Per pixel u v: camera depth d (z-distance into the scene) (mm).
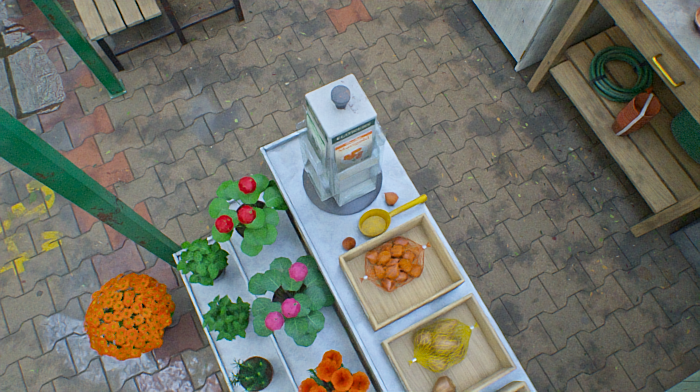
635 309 2229
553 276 2271
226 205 1463
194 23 2539
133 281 1934
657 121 2278
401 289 1335
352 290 1341
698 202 1901
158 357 2140
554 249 2310
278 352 1502
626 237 2333
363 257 1361
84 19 2315
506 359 1224
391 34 2670
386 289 1303
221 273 1738
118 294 1872
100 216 1418
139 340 1856
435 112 2527
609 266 2289
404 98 2549
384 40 2656
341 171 1195
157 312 1898
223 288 1816
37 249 2280
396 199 1392
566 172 2433
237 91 2549
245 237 1430
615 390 2122
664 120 2280
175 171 2407
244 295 1809
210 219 2335
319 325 1362
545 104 2547
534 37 2346
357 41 2652
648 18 1716
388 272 1288
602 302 2238
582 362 2155
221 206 1463
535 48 2453
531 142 2480
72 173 1205
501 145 2473
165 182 2389
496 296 2240
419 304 1248
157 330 1889
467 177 2417
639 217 2365
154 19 2679
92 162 2416
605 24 2625
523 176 2423
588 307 2230
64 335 2163
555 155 2461
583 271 2280
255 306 1382
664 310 2231
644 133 2258
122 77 2565
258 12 2702
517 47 2466
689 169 2205
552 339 2184
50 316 2188
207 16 2545
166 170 2409
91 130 2470
